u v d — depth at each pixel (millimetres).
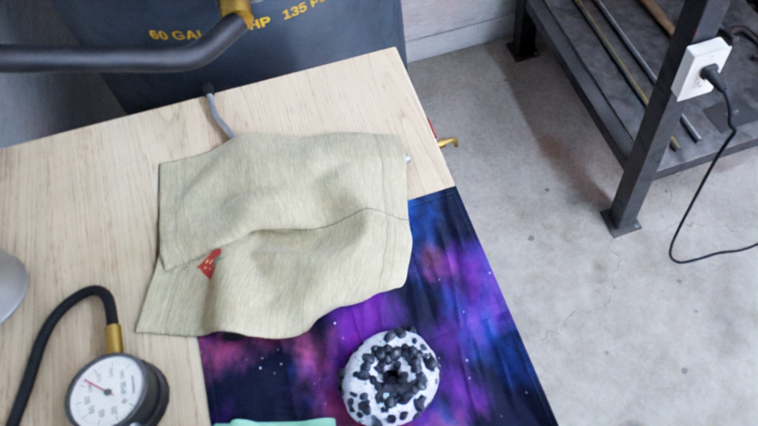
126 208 663
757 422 1419
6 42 1023
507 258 1627
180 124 725
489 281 627
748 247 1653
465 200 1719
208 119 730
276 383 568
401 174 677
